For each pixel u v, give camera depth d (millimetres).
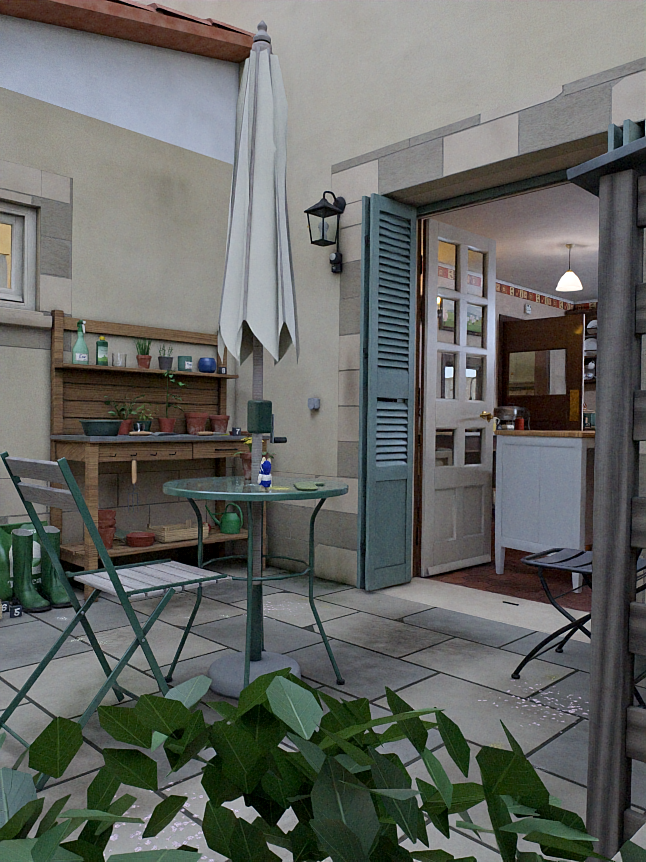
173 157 4373
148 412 4261
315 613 2489
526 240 5954
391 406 3891
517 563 4686
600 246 1253
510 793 120
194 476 4539
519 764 113
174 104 4369
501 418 7134
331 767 104
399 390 3926
